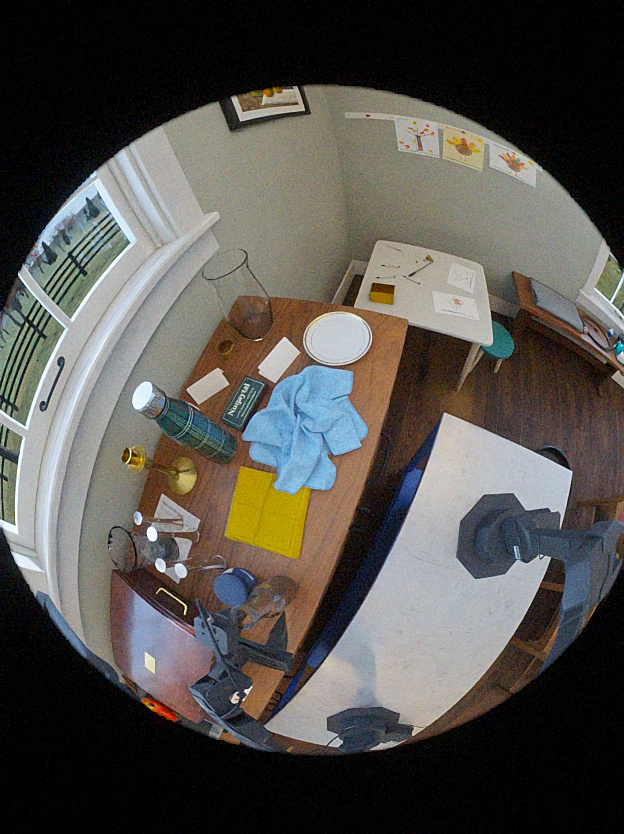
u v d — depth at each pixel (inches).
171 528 20.07
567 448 45.69
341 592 45.19
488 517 18.92
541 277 41.88
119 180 8.10
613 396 45.30
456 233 45.67
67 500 12.58
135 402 12.25
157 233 16.01
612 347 33.82
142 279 15.56
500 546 16.21
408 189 39.43
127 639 11.71
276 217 29.38
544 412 50.12
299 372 23.35
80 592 12.35
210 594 17.67
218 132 11.49
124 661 10.41
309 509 19.35
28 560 6.82
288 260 37.21
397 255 46.79
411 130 22.32
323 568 17.65
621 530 3.41
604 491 37.82
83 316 13.23
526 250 38.05
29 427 9.96
